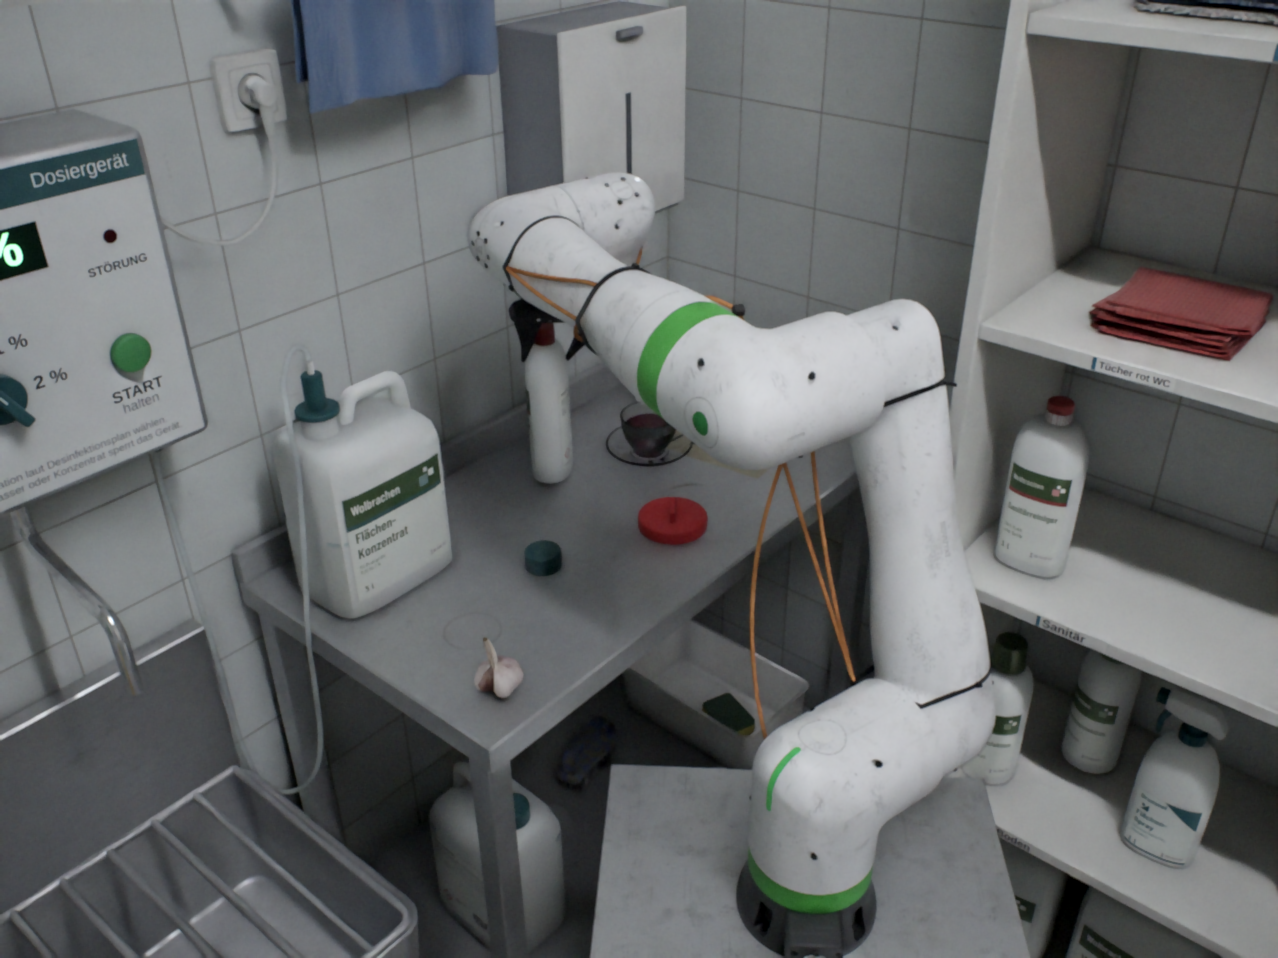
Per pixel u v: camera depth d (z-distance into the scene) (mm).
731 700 2213
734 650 2248
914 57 1609
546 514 1686
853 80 1684
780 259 1901
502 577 1554
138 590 1442
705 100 1870
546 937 1797
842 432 1087
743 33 1773
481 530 1652
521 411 1863
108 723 1435
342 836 1901
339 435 1395
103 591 1404
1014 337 1313
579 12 1666
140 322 1179
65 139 1074
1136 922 1689
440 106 1556
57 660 1386
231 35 1295
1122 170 1488
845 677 2108
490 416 1839
